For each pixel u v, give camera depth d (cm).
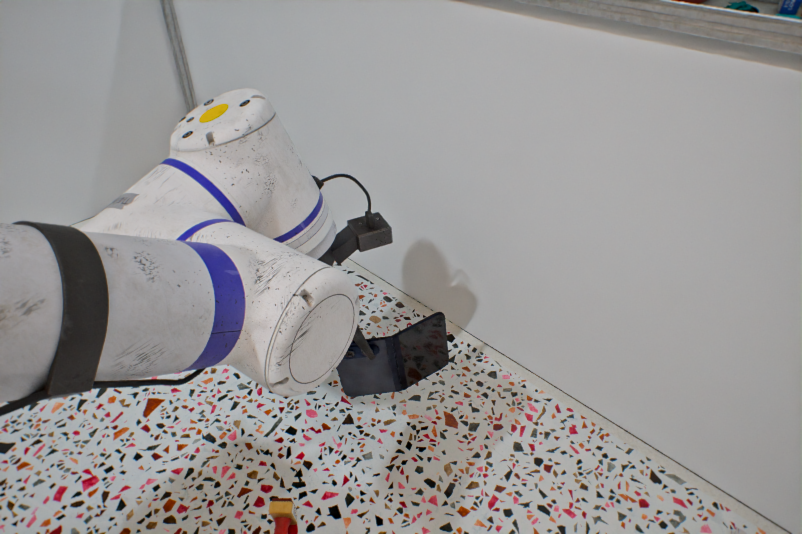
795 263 54.4
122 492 72.4
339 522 69.3
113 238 29.7
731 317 61.5
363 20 80.5
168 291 30.0
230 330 34.2
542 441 78.9
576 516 70.1
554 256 75.3
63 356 25.0
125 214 43.6
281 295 35.8
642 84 56.9
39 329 23.9
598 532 68.5
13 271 23.4
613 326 73.6
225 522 69.3
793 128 49.5
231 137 46.6
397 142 87.2
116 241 29.4
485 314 91.1
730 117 52.6
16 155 109.6
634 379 75.2
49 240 25.8
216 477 74.1
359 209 103.1
